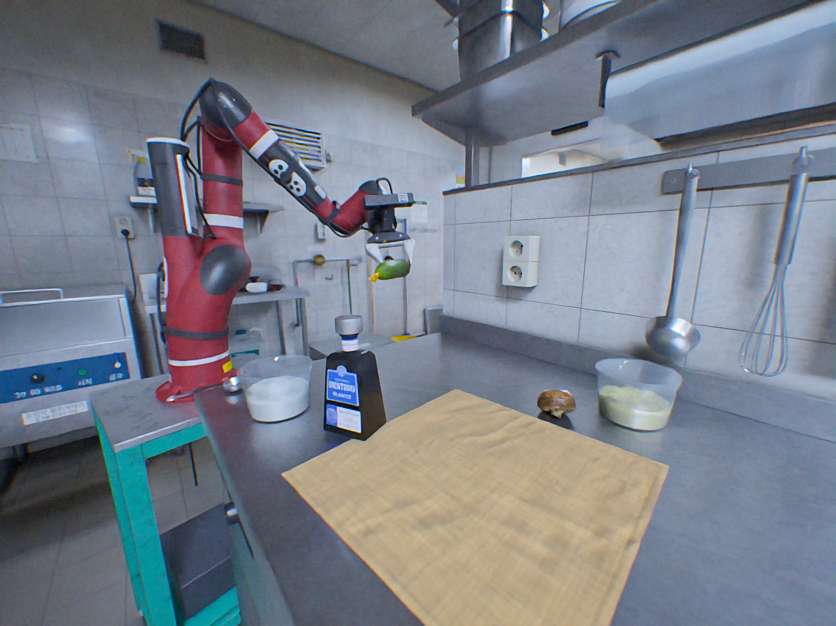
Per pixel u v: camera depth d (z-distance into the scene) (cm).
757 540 33.1
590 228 72.4
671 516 36.1
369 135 294.6
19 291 144.6
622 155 546.6
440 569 30.3
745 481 41.3
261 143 87.8
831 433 48.9
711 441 49.5
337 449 48.1
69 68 180.1
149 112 202.6
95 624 105.2
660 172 61.7
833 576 29.5
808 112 209.8
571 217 75.2
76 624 105.2
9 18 165.4
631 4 50.1
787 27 42.4
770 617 26.3
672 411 58.4
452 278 106.3
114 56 189.9
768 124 224.1
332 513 36.7
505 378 73.0
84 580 119.0
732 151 54.1
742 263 55.0
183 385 84.6
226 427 54.3
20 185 175.6
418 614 26.6
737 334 56.6
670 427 53.4
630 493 39.3
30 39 170.4
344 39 247.9
